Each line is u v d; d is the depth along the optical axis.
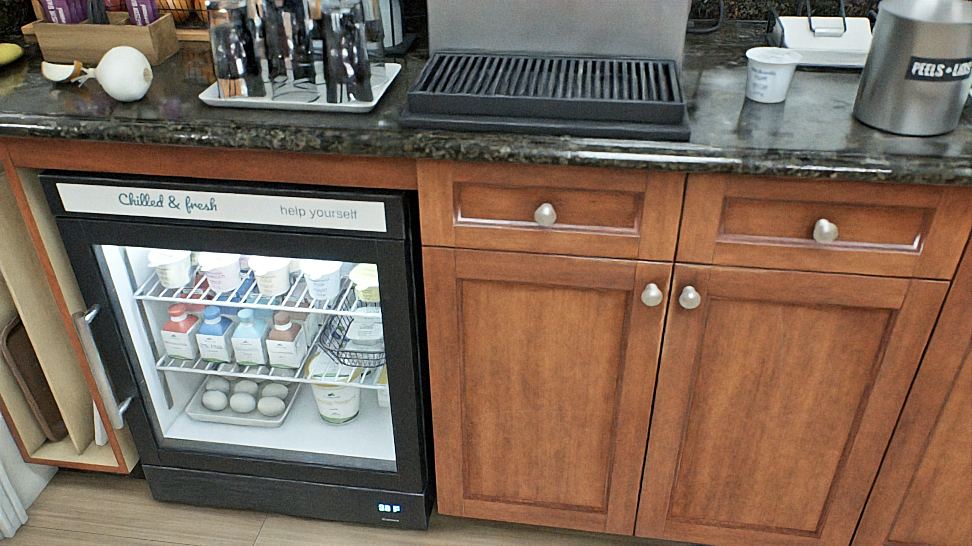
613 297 1.192
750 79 1.148
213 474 1.592
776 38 1.366
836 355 1.190
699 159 1.013
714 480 1.372
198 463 1.580
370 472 1.520
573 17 1.184
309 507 1.602
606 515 1.452
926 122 1.026
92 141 1.190
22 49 1.359
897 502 1.327
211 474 1.593
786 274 1.118
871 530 1.372
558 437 1.370
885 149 1.005
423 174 1.115
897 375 1.185
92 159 1.208
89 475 1.753
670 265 1.138
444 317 1.251
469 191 1.128
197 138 1.103
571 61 1.188
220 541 1.598
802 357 1.202
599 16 1.178
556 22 1.192
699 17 1.514
